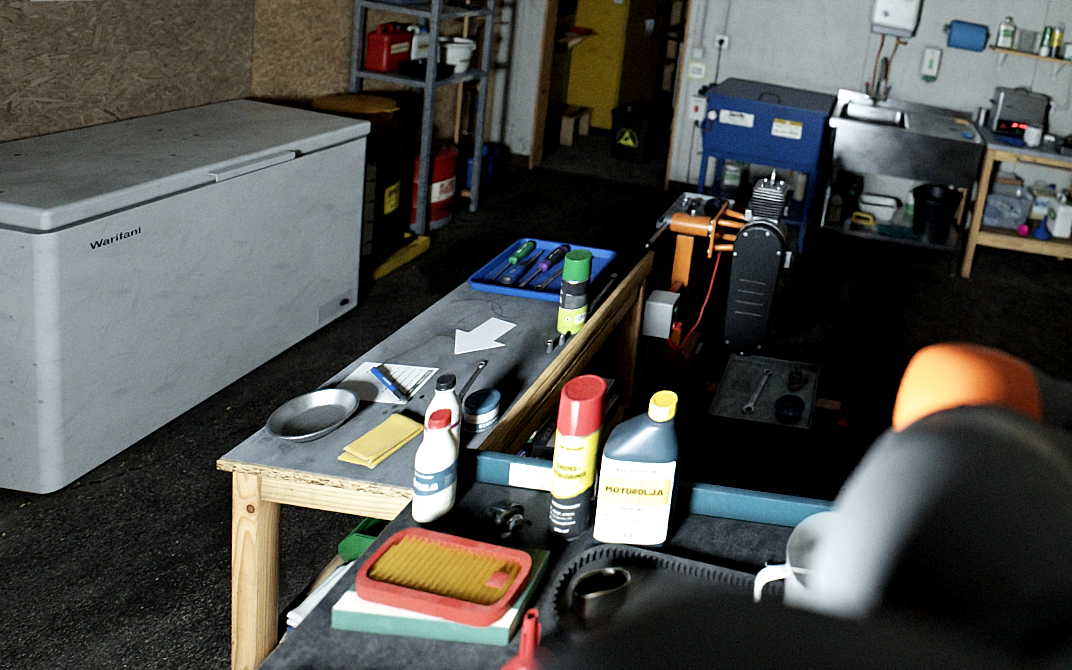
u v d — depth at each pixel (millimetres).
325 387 1110
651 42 5565
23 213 1345
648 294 2895
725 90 3557
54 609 1254
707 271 3210
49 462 1435
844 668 106
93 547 1384
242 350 1893
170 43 2051
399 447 1016
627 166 4454
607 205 3757
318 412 1041
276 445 975
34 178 1466
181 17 2072
